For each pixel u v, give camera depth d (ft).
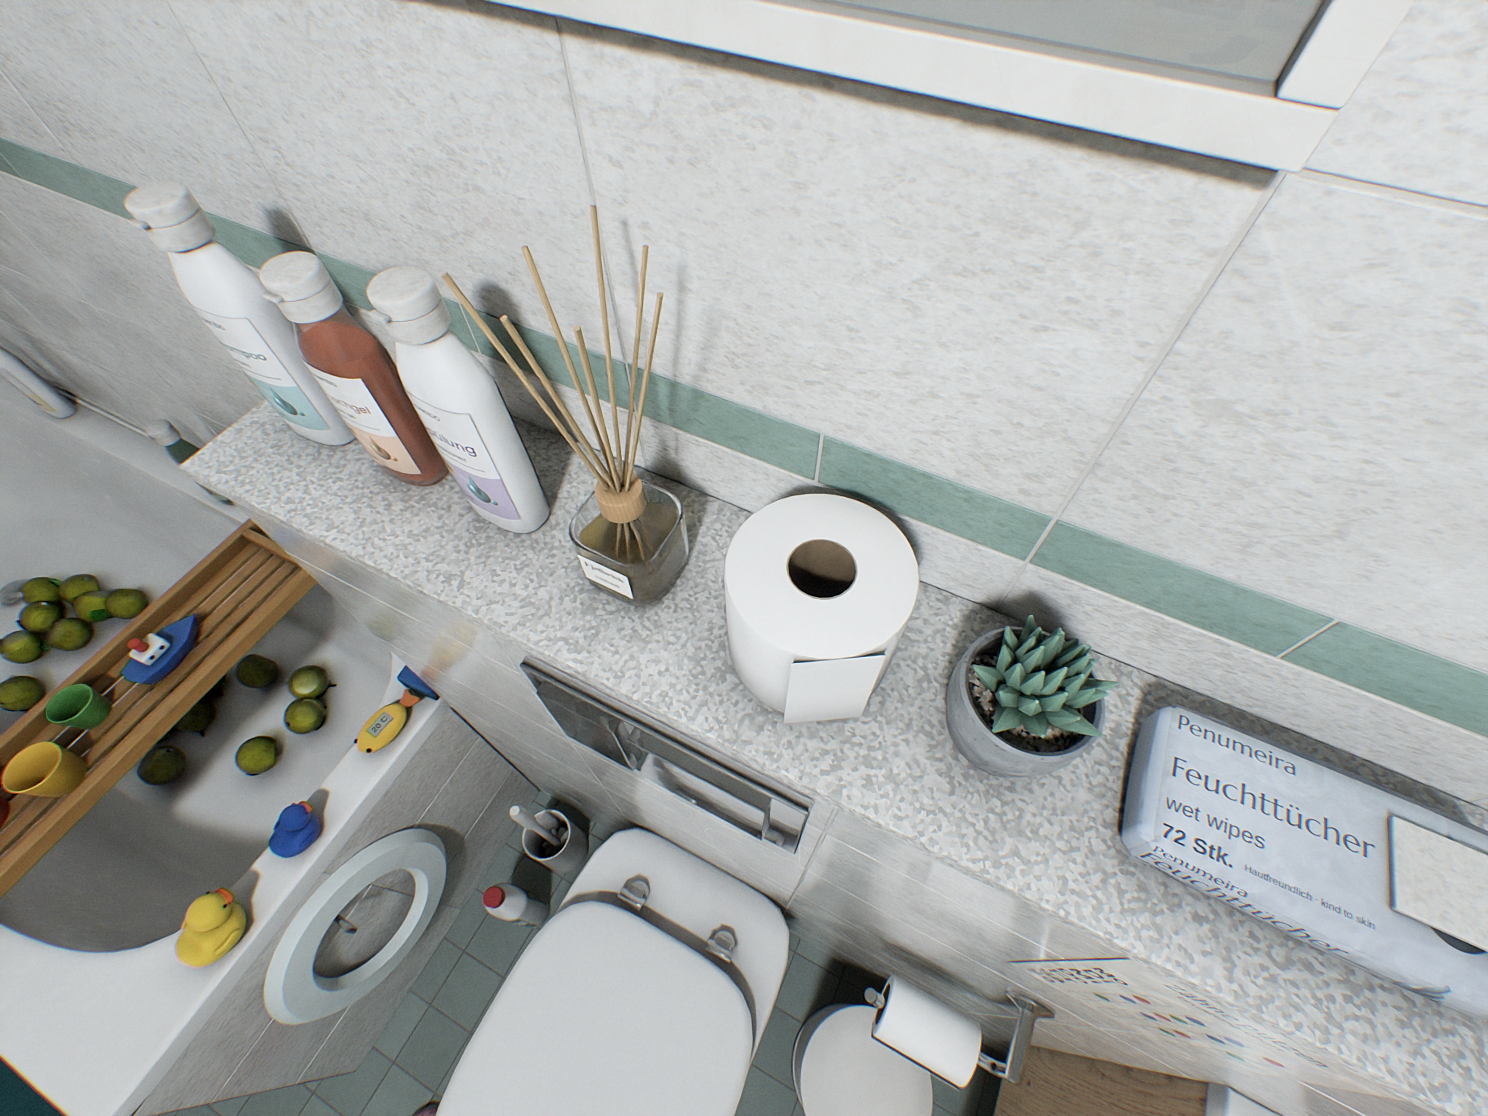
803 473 1.531
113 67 1.560
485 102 1.152
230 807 4.408
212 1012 2.740
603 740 1.824
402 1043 4.123
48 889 3.375
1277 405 0.928
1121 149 0.786
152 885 3.945
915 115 0.860
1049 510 1.271
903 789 1.356
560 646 1.532
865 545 1.301
